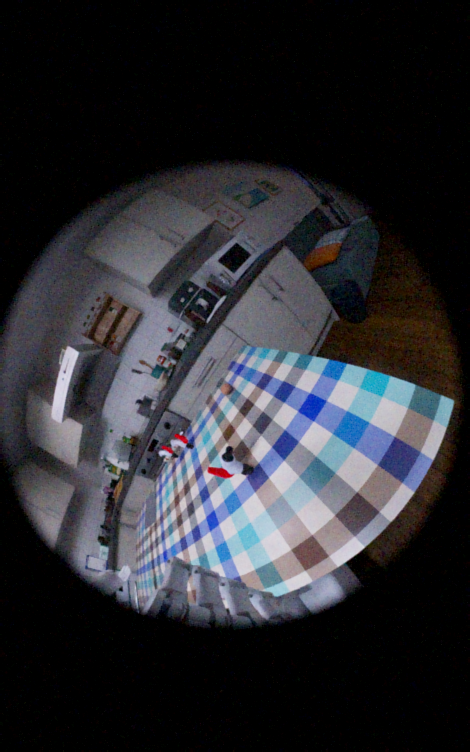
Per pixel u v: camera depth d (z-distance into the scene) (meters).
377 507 0.107
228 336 0.864
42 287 0.435
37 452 0.937
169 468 0.743
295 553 0.149
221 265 0.828
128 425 1.352
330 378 0.277
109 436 1.305
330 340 1.146
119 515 0.968
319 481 0.201
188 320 1.008
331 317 1.165
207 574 0.054
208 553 0.264
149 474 0.949
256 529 0.231
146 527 0.625
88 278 0.774
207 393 0.934
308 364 0.344
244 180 0.691
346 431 0.206
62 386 0.666
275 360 0.463
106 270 0.770
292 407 0.329
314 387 0.302
